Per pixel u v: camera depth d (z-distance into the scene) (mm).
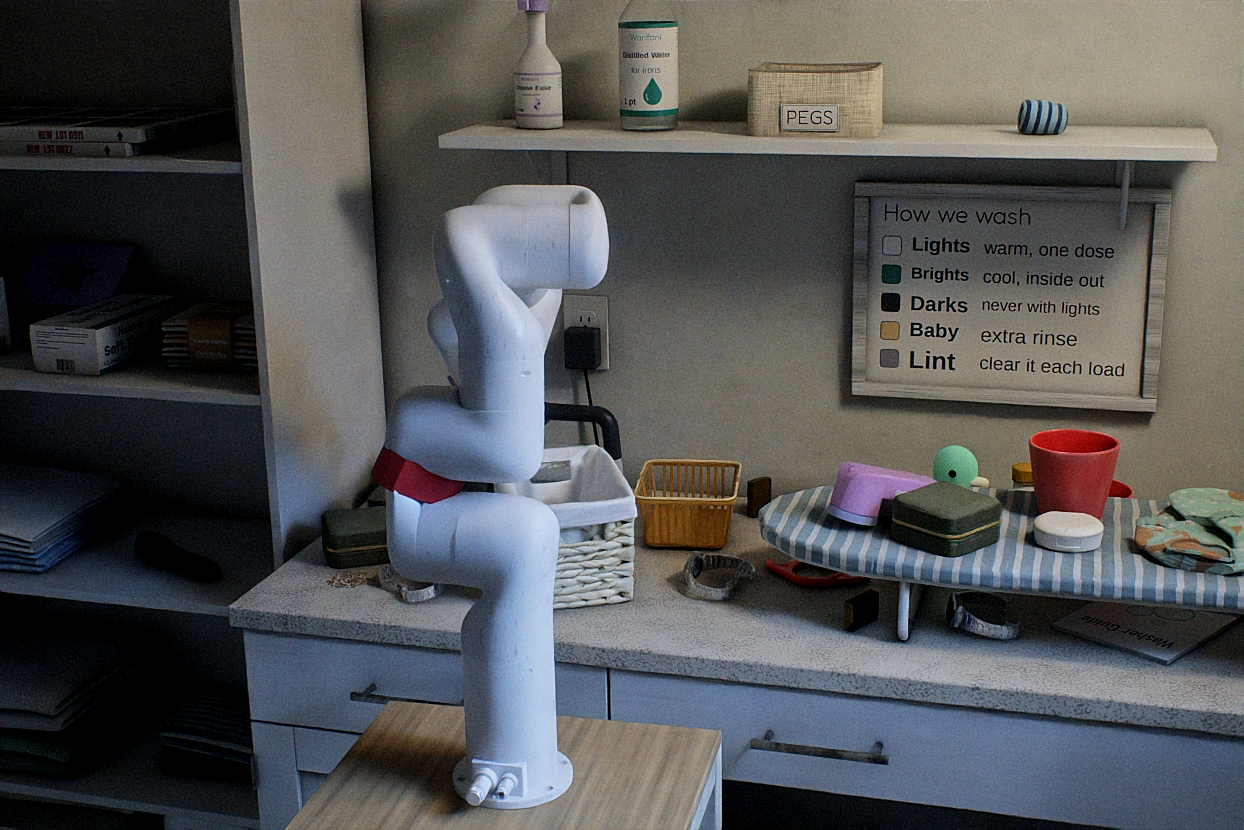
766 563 2149
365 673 2039
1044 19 2150
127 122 2329
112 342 2347
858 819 2517
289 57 2200
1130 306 2206
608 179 2379
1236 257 2161
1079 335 2236
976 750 1833
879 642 1920
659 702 1932
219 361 2330
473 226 1585
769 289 2354
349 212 2405
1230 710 1736
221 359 2329
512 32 2361
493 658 1615
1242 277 2165
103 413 2716
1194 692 1778
